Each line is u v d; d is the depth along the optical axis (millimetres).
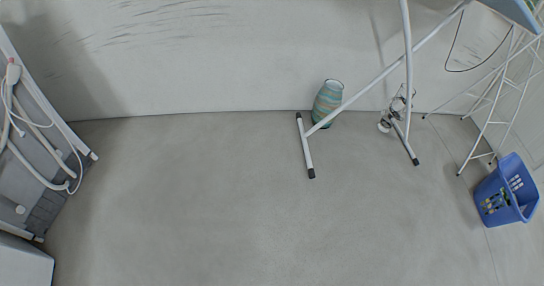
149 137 849
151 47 647
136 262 476
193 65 749
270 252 558
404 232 583
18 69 231
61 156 516
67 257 393
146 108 912
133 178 695
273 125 935
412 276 459
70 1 370
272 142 866
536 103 425
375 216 638
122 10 493
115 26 534
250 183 728
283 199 689
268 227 616
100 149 775
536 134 437
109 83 741
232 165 777
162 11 540
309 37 687
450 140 928
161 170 736
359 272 502
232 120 947
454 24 556
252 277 499
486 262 390
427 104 1024
